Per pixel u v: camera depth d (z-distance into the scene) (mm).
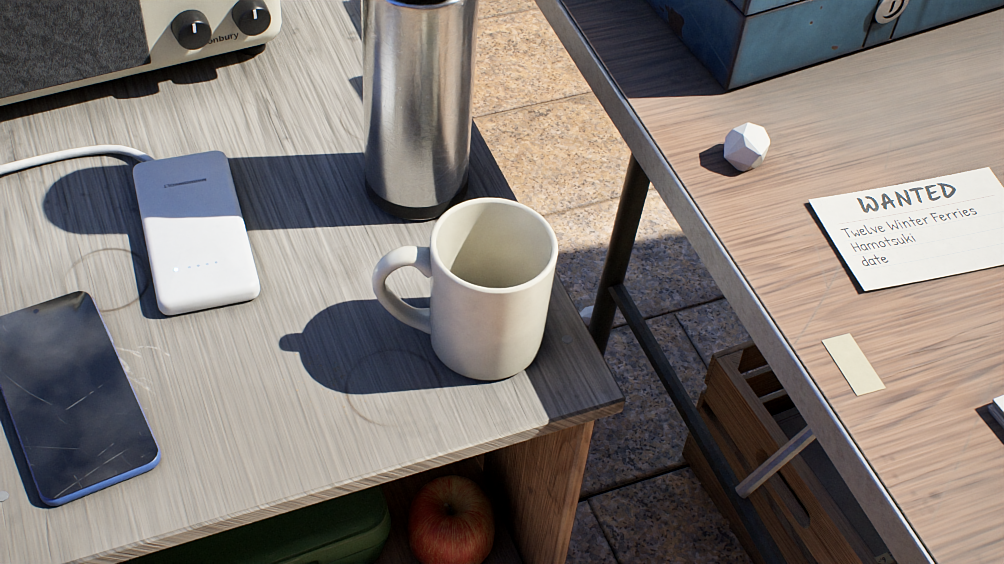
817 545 1328
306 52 1057
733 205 803
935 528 661
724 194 808
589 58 895
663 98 864
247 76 1033
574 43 914
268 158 974
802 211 803
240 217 914
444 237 826
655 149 832
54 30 935
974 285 771
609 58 888
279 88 1026
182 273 875
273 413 825
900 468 683
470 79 868
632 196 1269
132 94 1011
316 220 936
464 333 814
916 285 768
